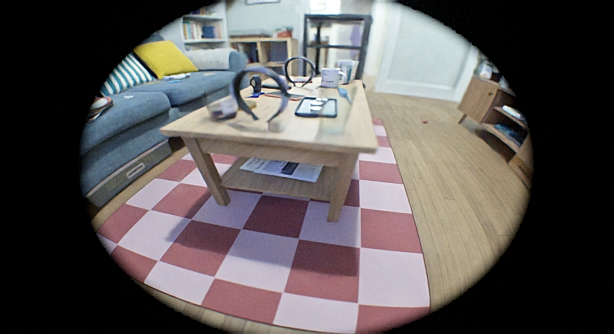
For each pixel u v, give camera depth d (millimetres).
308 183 678
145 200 745
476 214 720
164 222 656
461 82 2249
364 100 707
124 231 603
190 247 578
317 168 729
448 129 1504
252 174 716
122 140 712
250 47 2452
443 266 536
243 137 429
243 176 705
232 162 1004
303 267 541
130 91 934
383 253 581
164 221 660
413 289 476
